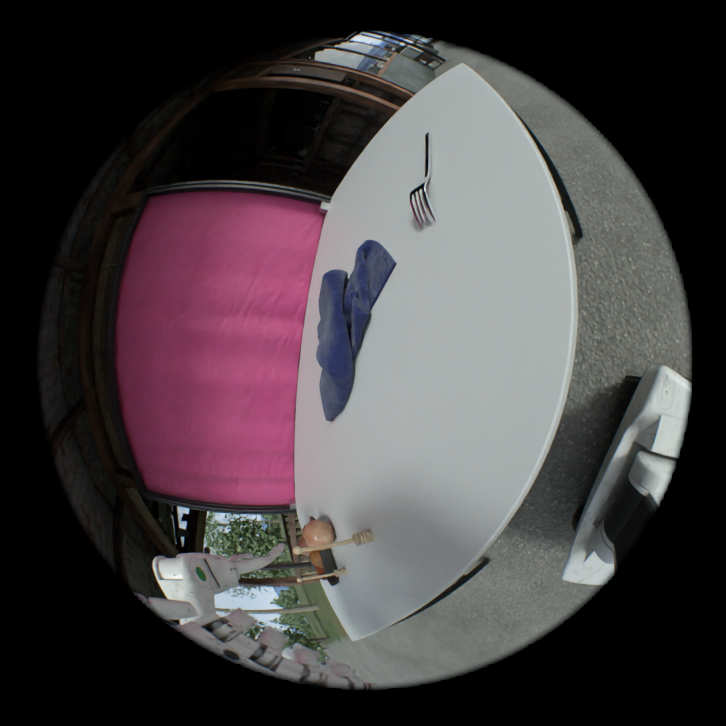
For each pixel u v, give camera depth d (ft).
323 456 1.408
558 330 0.243
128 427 1.545
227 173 6.412
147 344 1.706
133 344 1.569
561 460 1.468
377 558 0.632
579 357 1.468
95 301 1.062
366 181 1.131
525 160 0.205
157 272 1.590
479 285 0.407
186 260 1.780
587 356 1.363
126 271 1.261
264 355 2.555
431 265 0.558
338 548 1.052
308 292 2.612
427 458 0.512
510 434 0.314
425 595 0.343
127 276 1.294
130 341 1.530
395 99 2.709
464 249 0.441
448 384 0.483
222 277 2.086
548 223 0.223
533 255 0.274
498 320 0.364
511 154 0.232
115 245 1.062
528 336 0.301
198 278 1.924
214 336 2.165
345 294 0.916
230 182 1.620
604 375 1.127
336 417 1.196
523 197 0.257
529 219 0.262
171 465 1.979
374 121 4.039
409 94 2.221
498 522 0.275
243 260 2.161
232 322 2.262
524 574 1.078
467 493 0.372
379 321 0.823
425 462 0.516
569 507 1.099
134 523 1.535
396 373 0.690
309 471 1.851
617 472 0.413
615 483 0.389
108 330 1.164
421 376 0.577
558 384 0.239
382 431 0.734
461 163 0.395
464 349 0.446
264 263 2.296
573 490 1.156
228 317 2.238
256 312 2.385
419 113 0.524
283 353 2.657
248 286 2.248
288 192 2.032
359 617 0.638
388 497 0.645
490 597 1.247
